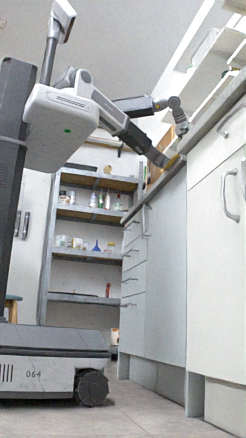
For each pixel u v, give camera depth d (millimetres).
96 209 3143
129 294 1846
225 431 894
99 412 1080
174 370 1341
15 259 3168
